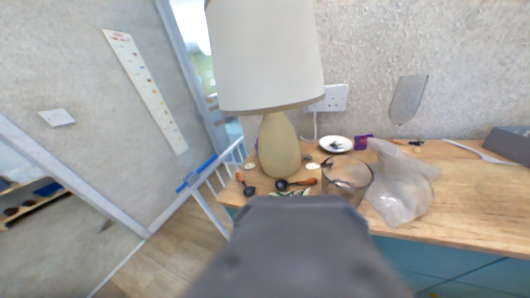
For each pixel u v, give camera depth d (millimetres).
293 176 335
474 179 233
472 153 295
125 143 871
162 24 1062
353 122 441
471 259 177
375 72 347
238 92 184
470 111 322
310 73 186
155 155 1067
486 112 312
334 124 466
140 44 924
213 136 1679
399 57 314
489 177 230
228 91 193
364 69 352
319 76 205
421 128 383
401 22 279
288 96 180
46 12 549
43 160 557
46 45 556
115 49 786
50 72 572
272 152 303
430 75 312
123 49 824
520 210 173
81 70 665
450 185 232
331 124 469
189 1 1638
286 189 300
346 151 395
